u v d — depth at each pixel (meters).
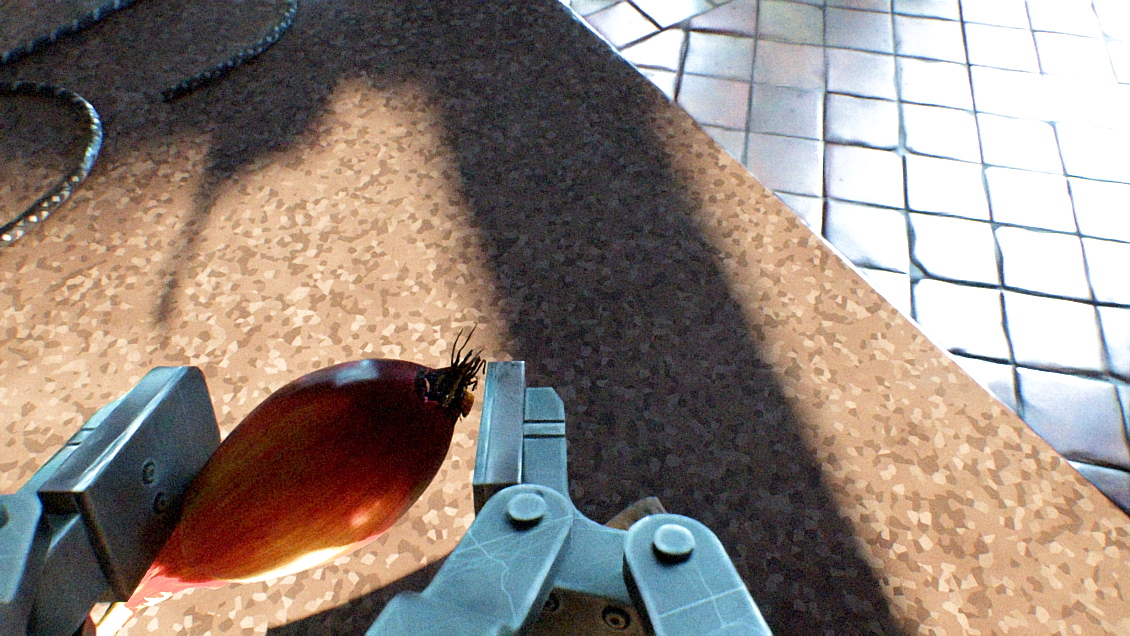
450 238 0.287
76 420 0.245
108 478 0.103
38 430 0.243
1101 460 1.145
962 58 1.681
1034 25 1.747
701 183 0.302
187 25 0.363
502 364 0.127
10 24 0.364
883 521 0.224
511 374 0.124
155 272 0.279
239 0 0.374
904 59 1.681
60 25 0.363
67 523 0.097
